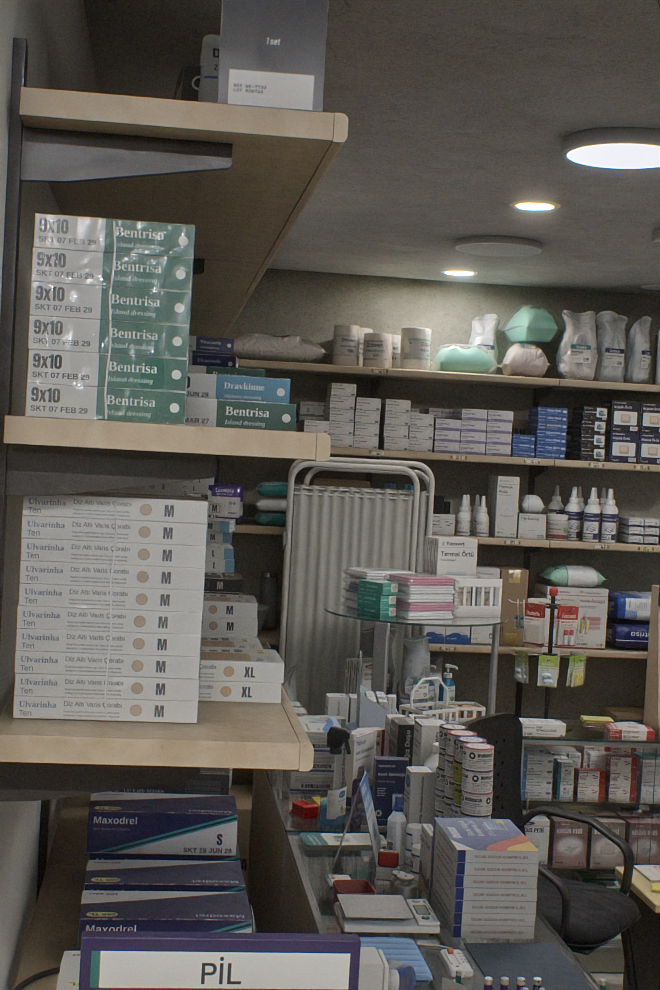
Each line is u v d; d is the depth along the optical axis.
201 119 1.408
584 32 2.441
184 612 1.509
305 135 1.421
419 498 5.519
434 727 3.749
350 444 5.598
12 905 1.927
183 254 1.470
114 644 1.500
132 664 1.504
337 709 4.581
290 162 1.544
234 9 1.443
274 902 3.849
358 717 4.407
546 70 2.689
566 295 6.001
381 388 5.921
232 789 5.206
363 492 5.487
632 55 2.561
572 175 3.646
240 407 1.622
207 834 2.257
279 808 3.858
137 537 1.499
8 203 1.433
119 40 2.645
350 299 5.891
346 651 5.474
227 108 1.411
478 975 2.966
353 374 5.655
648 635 5.771
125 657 1.503
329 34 2.534
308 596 5.449
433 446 5.656
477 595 5.121
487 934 2.876
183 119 1.406
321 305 5.877
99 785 1.474
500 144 3.336
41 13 1.703
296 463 5.448
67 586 1.492
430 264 5.463
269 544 5.890
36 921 2.103
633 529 5.748
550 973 2.687
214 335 3.999
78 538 1.491
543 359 5.675
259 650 1.760
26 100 1.387
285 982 1.310
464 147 3.389
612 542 5.739
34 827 2.255
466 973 2.642
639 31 2.419
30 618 1.488
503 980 2.507
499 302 5.967
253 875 4.594
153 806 2.283
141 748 1.425
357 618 5.474
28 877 2.184
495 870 2.873
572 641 5.205
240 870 2.187
